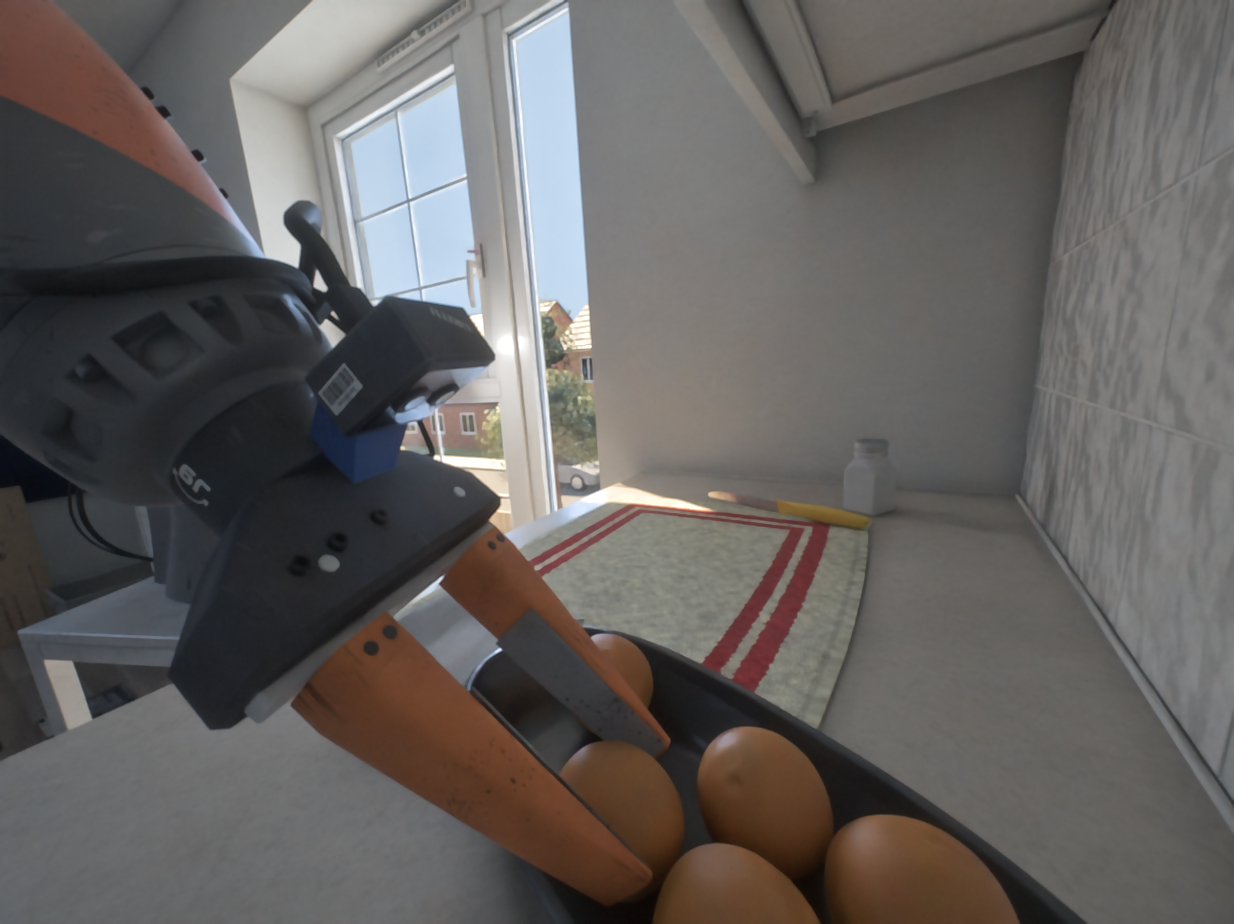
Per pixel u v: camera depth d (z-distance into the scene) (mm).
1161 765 239
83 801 264
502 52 1238
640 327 934
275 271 171
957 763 249
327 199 1745
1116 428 367
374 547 157
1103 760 244
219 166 1668
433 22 1306
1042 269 613
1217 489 242
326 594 134
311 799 255
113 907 207
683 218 844
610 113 875
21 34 153
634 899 168
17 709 1850
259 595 122
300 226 147
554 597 215
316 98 1650
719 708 245
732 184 789
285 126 1658
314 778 268
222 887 212
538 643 205
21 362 135
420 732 134
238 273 157
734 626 384
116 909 206
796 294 773
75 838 241
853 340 743
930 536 549
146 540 1532
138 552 3036
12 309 133
